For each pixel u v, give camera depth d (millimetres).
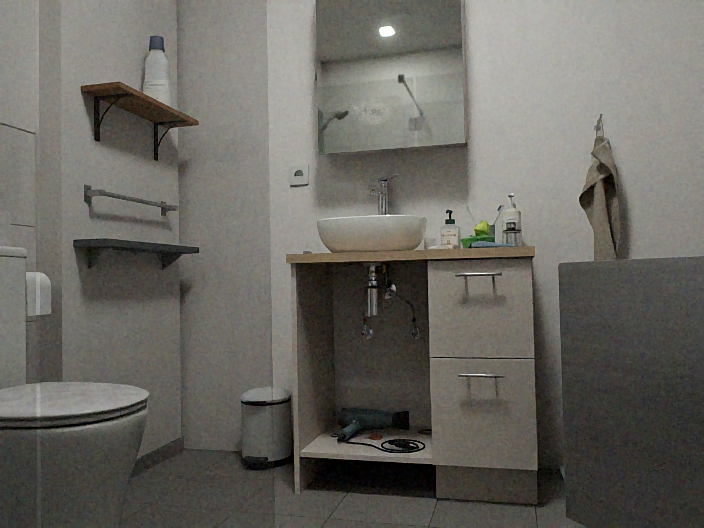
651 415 1319
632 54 2198
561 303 1559
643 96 2185
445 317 1902
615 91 2210
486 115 2324
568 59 2254
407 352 2377
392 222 2003
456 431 1884
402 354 2382
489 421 1860
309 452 2019
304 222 2499
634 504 1360
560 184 2249
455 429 1885
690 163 2141
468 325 1883
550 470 2206
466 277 1889
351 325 2437
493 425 1857
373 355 2411
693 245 2132
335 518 1801
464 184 2338
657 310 1304
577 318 1510
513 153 2295
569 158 2244
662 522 1296
